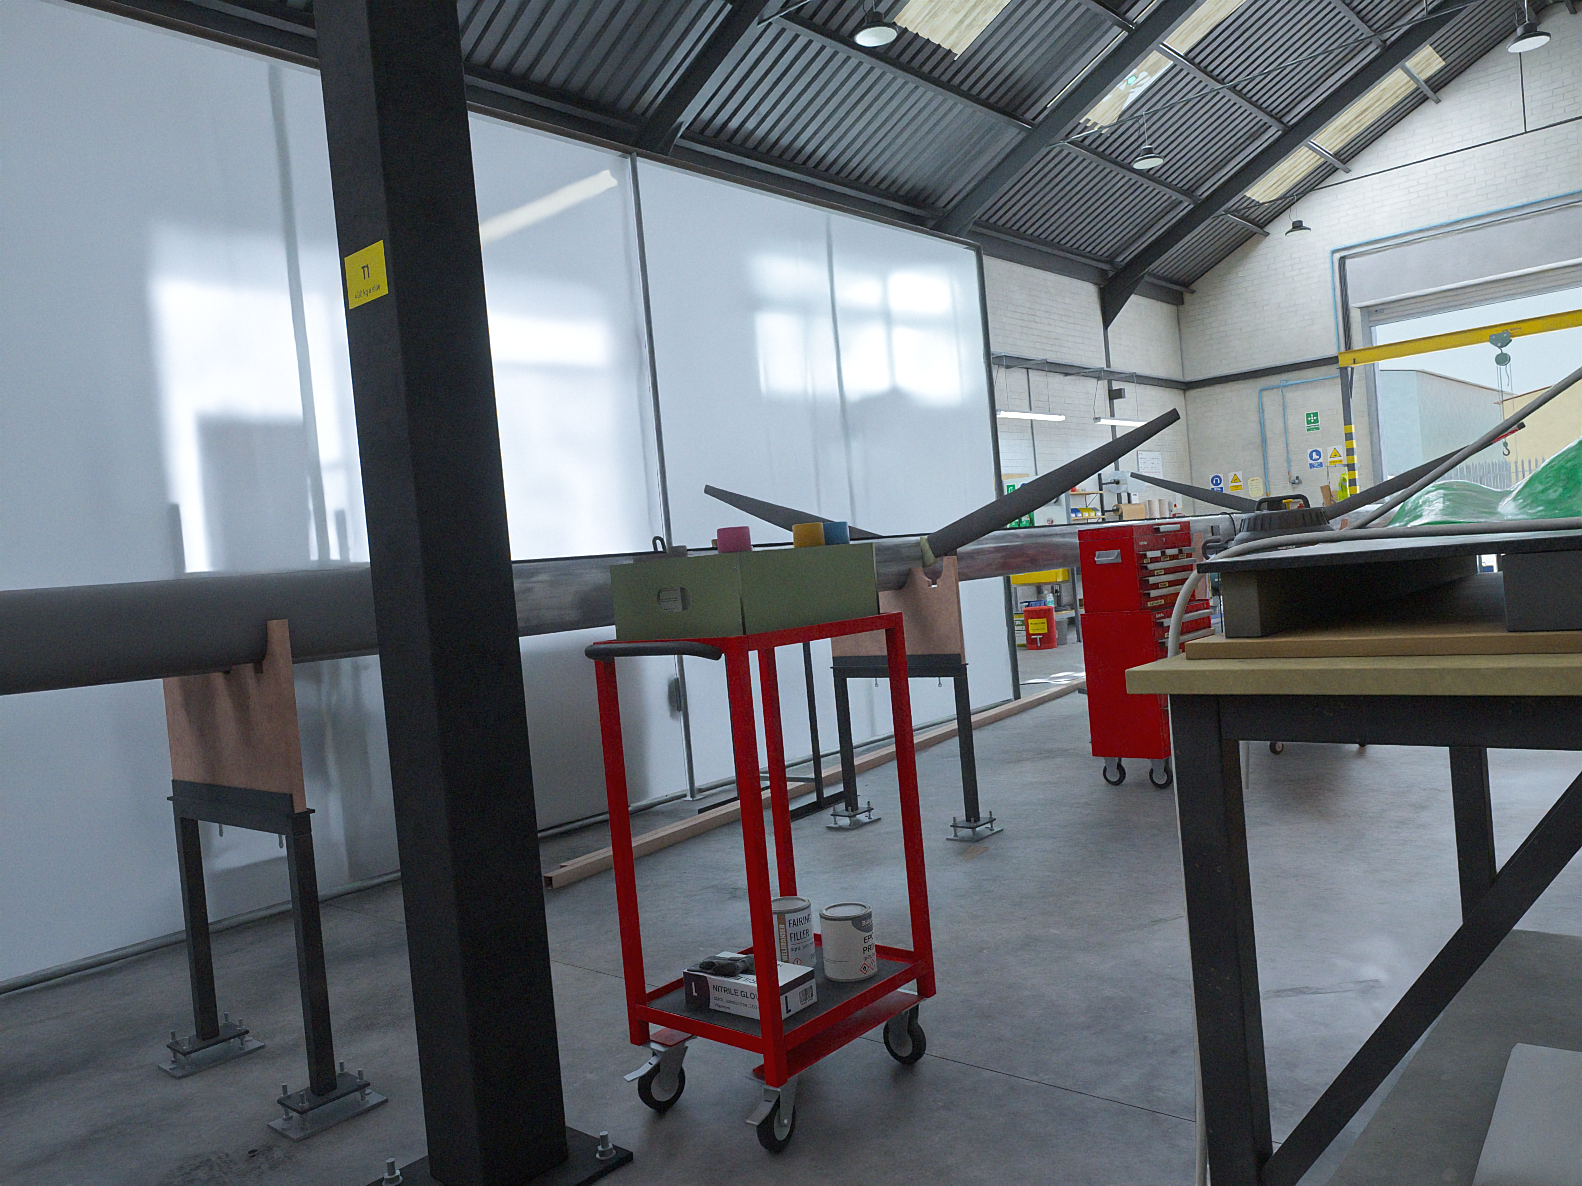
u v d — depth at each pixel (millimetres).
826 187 11528
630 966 2317
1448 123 15884
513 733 2086
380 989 3211
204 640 2338
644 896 3908
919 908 2427
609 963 3252
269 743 2460
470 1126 2008
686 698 5521
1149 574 4898
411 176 1991
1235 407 18036
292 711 2414
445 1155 2069
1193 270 17910
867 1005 2277
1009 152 12363
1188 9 11034
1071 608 15045
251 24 7448
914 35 10379
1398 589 1590
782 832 2666
